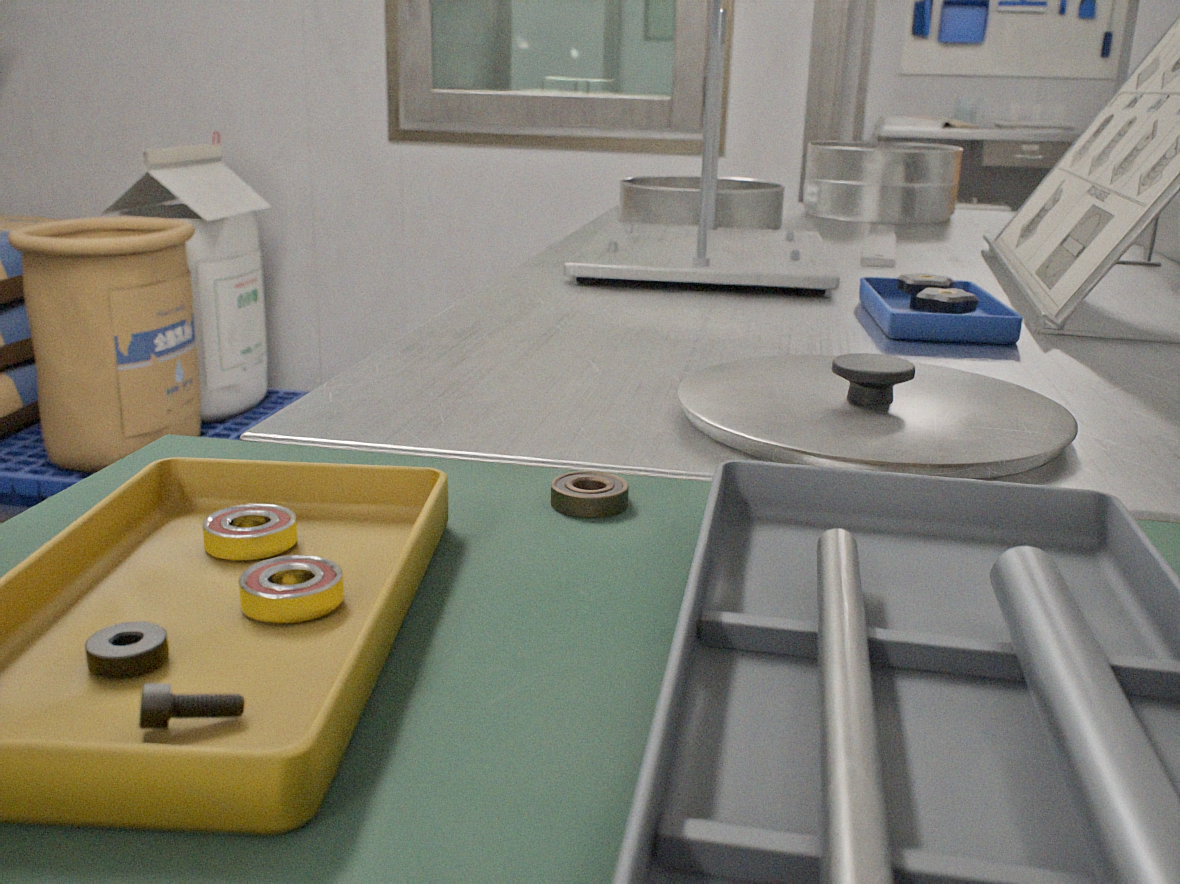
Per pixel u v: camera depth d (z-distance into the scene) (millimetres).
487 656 295
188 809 220
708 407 561
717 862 210
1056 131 5561
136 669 273
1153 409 622
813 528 379
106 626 299
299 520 373
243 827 221
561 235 2881
